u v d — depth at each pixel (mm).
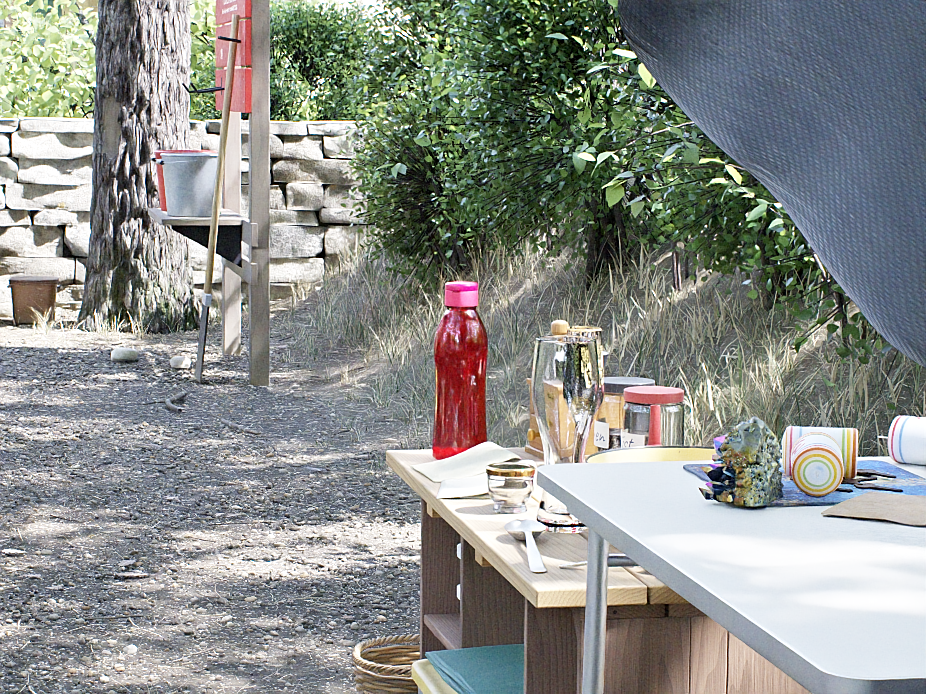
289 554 5366
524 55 7055
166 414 7618
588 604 2381
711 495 2194
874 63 662
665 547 1990
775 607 1763
